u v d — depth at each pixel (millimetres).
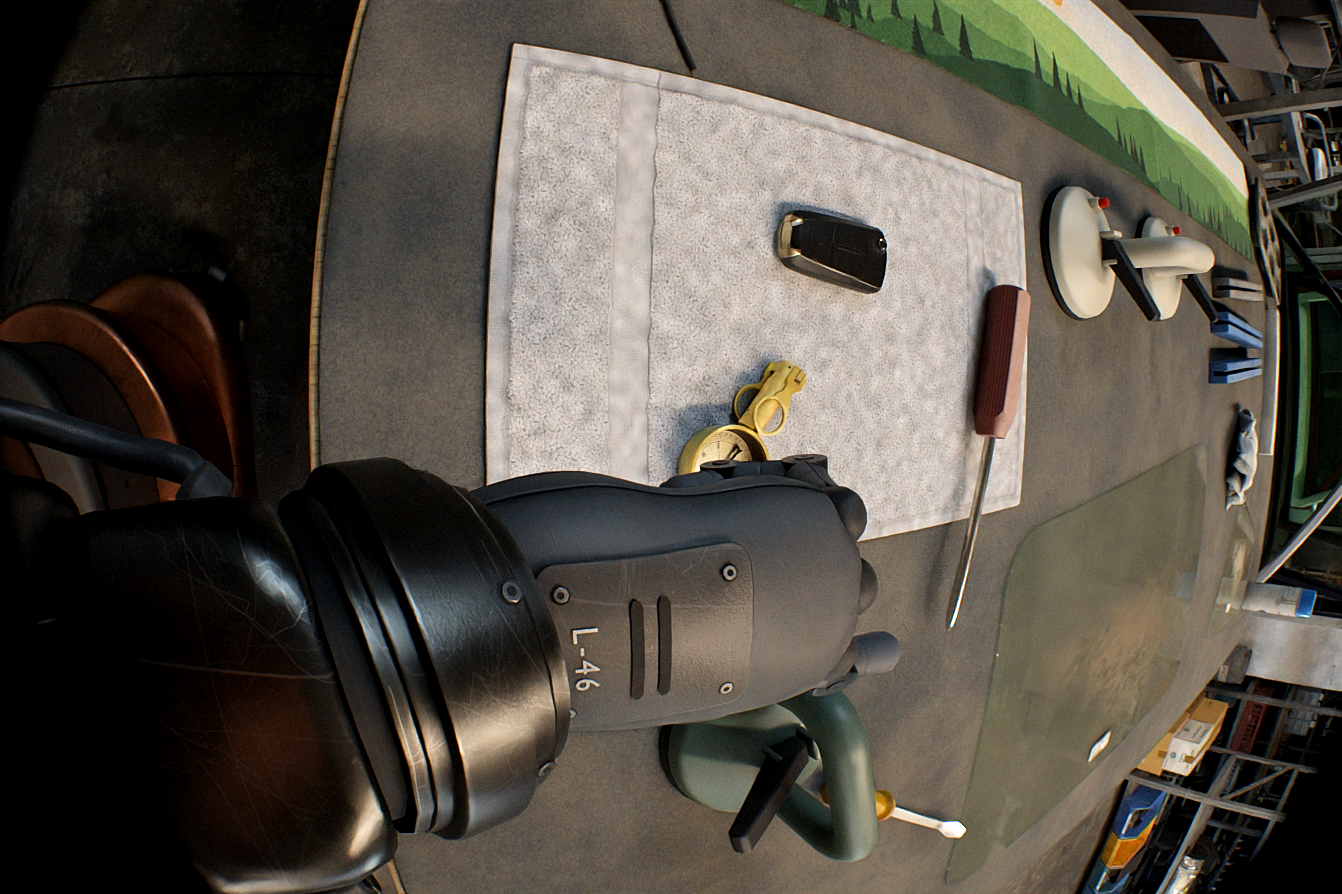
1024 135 488
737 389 342
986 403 420
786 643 124
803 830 307
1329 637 2753
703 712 121
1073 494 527
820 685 163
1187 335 695
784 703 284
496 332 280
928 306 414
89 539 50
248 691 56
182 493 71
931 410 416
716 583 115
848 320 379
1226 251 830
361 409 254
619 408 310
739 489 129
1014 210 468
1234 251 865
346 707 63
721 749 312
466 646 74
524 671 82
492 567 86
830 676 141
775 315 353
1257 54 1312
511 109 280
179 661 53
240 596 59
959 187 433
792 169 359
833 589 130
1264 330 1008
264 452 906
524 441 287
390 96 255
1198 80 3245
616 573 107
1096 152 554
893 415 398
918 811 441
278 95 893
